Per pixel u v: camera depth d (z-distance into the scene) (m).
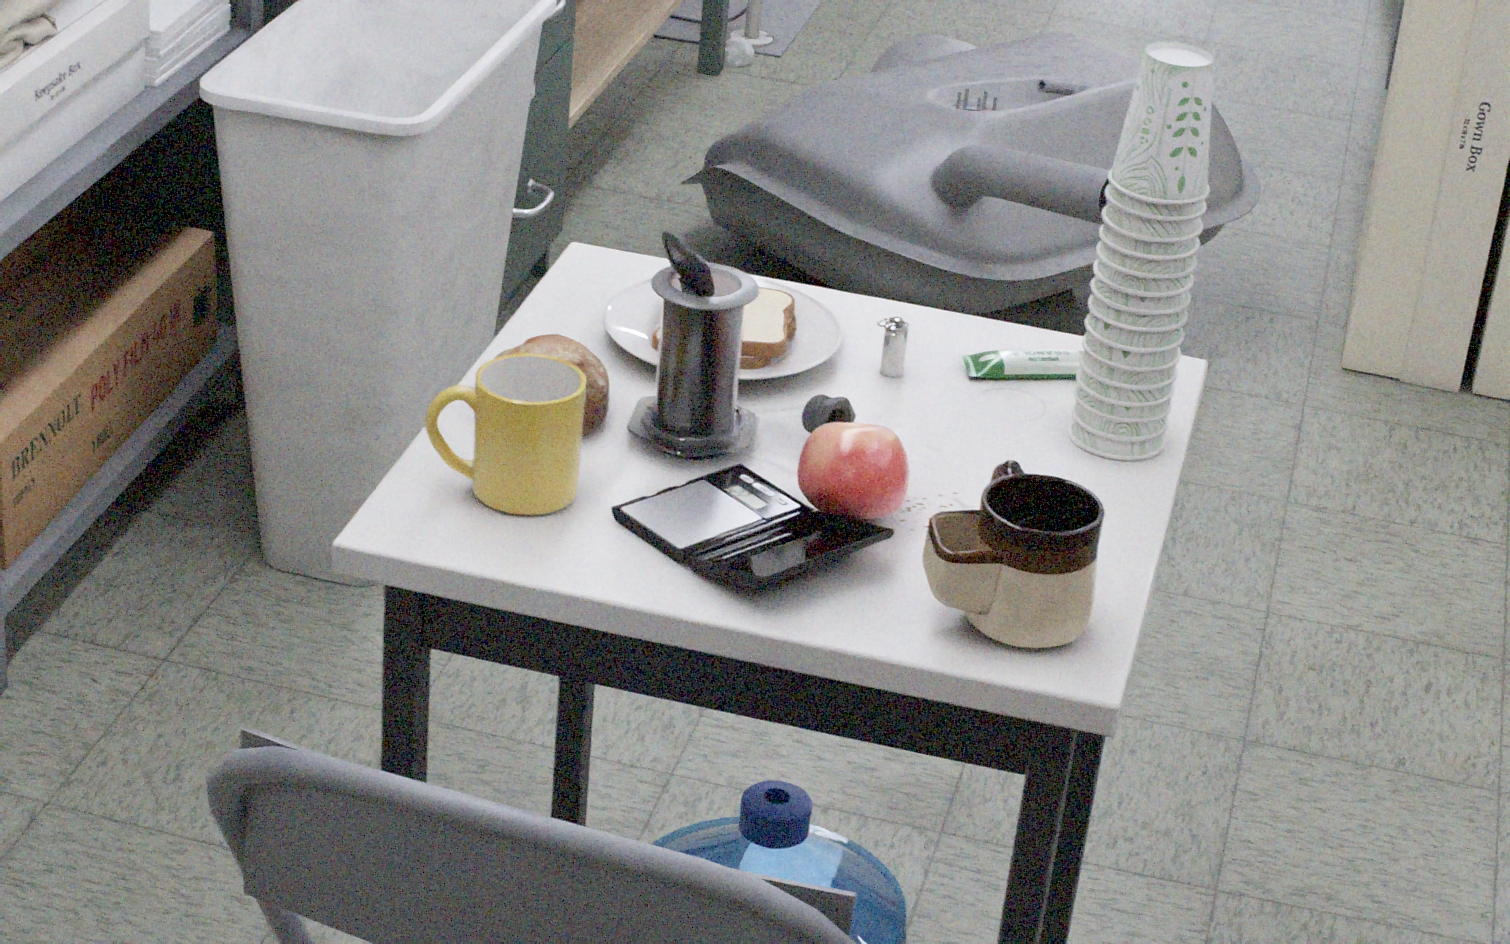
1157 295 2.173
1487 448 3.963
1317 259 4.503
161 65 3.285
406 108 3.542
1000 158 3.685
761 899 1.595
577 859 1.617
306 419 3.265
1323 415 4.009
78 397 3.231
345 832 1.735
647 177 4.556
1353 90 5.228
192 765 3.029
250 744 1.739
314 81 3.382
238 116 3.071
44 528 3.202
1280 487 3.805
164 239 3.532
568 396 2.051
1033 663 1.967
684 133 4.736
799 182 3.976
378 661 3.243
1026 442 2.259
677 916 1.676
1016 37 5.308
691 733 3.169
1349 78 5.285
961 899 2.938
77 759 3.018
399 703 2.120
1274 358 4.161
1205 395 4.032
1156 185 2.132
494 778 3.059
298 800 1.741
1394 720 3.311
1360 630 3.488
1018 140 3.903
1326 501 3.781
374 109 3.548
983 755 2.017
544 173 4.000
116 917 2.786
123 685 3.151
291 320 3.196
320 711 3.142
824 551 2.040
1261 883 3.003
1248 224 4.604
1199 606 3.508
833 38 5.212
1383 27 5.577
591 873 1.675
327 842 1.746
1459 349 4.079
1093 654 1.984
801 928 1.602
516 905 1.703
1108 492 2.197
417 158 3.068
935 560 1.958
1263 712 3.304
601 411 2.203
